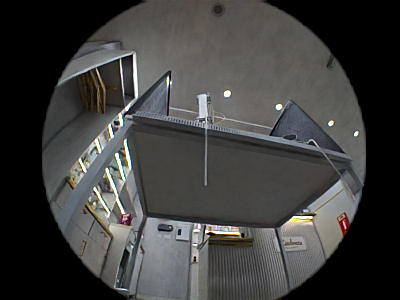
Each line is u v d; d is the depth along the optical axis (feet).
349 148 9.149
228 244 4.706
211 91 6.977
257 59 5.934
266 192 3.317
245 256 4.503
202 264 4.856
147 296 6.908
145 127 2.040
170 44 5.614
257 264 4.361
